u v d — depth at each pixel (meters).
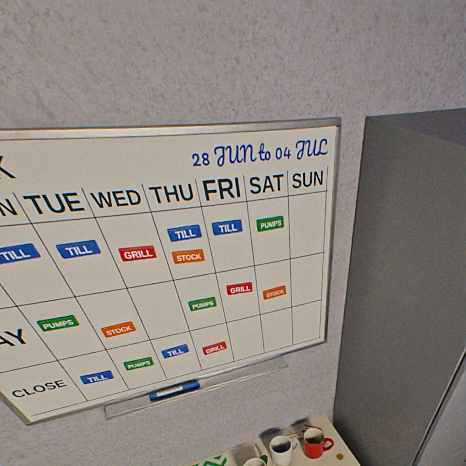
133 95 0.546
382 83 0.685
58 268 0.641
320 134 0.682
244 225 0.730
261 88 0.607
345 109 0.685
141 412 0.963
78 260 0.645
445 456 1.012
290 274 0.859
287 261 0.831
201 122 0.601
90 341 0.755
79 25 0.482
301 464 1.220
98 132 0.544
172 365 0.887
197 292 0.783
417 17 0.643
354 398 1.176
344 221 0.842
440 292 0.669
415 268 0.710
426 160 0.607
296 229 0.787
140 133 0.565
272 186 0.704
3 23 0.457
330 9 0.582
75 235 0.619
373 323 0.916
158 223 0.660
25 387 0.764
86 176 0.574
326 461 1.231
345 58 0.633
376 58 0.654
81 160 0.559
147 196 0.625
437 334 0.712
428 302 0.707
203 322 0.842
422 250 0.677
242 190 0.685
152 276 0.718
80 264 0.651
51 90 0.508
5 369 0.721
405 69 0.688
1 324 0.664
